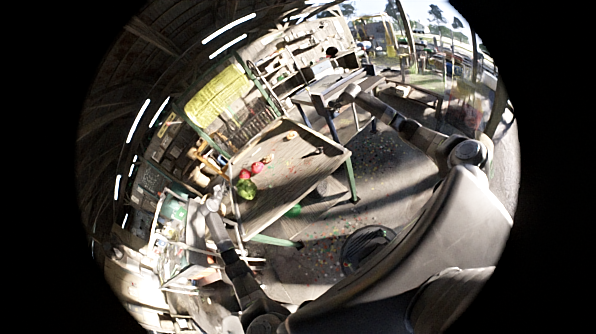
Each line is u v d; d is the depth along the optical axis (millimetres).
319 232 1214
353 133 1476
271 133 1211
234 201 838
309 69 2534
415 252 59
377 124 1667
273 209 676
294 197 663
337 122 1738
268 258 1246
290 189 706
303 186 679
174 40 990
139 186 1859
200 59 1644
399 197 1003
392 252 90
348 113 1750
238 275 288
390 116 370
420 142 248
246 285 218
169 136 1833
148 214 2356
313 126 2357
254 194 769
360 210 1151
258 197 783
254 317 107
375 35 4032
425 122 1216
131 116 1363
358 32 4681
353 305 55
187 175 2802
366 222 1050
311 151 808
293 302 799
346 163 744
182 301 950
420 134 257
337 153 702
